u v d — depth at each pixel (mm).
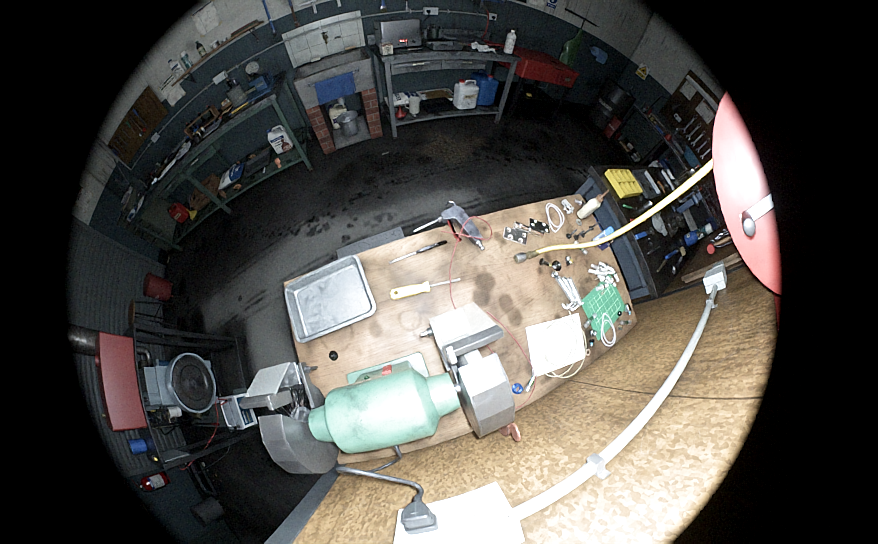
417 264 520
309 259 1482
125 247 746
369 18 824
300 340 436
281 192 1662
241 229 1569
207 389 895
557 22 813
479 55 1055
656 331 339
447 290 504
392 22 769
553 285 508
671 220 592
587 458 152
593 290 502
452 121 1902
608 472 119
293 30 670
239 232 1561
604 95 1638
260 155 1540
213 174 1376
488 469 255
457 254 527
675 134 1046
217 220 1614
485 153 1767
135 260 932
